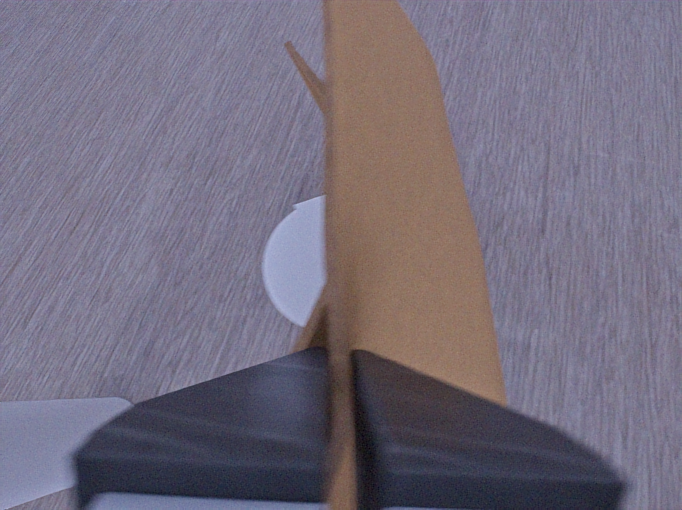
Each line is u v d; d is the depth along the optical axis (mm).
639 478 213
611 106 309
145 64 359
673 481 211
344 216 90
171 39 370
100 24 385
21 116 345
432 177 138
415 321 118
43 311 273
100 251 288
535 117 309
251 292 268
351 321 97
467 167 296
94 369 255
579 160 292
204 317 264
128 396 247
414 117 138
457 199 158
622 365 236
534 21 350
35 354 261
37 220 302
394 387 62
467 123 311
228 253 281
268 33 365
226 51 359
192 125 328
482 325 149
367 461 54
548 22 348
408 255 115
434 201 135
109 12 392
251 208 294
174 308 268
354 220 94
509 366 240
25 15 399
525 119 309
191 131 326
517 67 330
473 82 327
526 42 341
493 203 283
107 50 370
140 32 377
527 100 316
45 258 289
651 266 258
